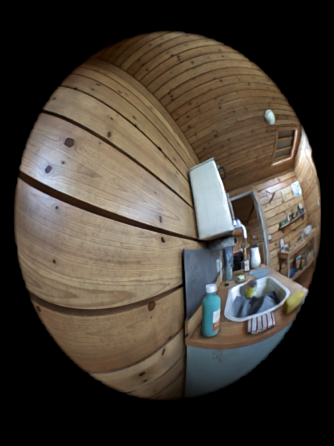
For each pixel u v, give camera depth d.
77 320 0.050
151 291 0.181
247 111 0.497
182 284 0.295
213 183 0.438
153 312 0.166
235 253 5.870
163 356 0.125
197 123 0.805
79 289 0.077
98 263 0.116
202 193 0.467
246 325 0.134
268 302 0.160
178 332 0.204
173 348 0.160
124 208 0.181
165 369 0.098
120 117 0.206
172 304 0.219
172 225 0.307
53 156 0.060
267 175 1.309
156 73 0.350
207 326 0.188
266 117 0.385
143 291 0.166
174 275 0.257
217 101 0.541
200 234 0.434
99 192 0.141
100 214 0.149
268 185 1.316
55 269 0.054
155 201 0.265
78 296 0.071
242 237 7.614
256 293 0.355
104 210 0.147
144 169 0.267
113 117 0.183
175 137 0.603
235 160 1.194
